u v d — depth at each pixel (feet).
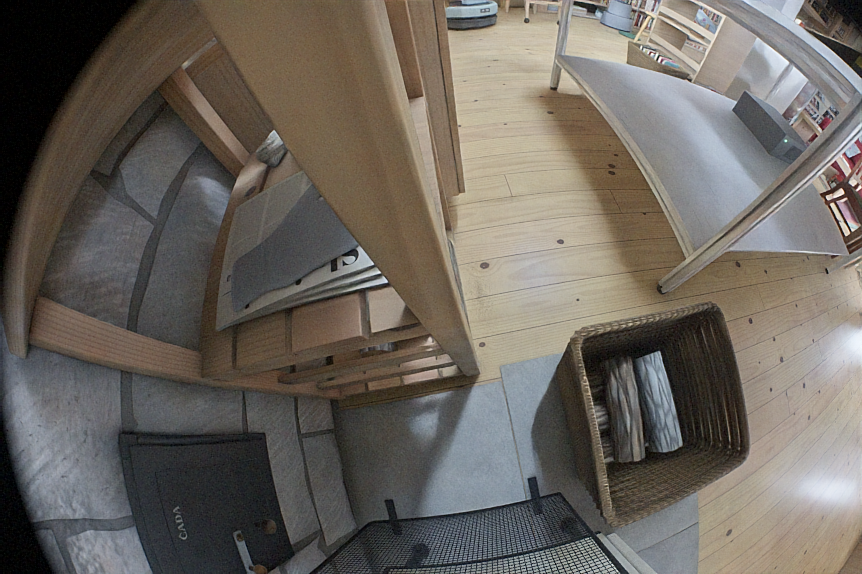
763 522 1.943
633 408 1.911
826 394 2.249
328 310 0.863
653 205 2.868
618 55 4.136
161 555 0.318
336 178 0.261
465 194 2.884
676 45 3.566
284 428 1.549
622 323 1.635
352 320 0.853
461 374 2.280
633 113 2.324
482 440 2.312
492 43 4.090
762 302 2.587
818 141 0.449
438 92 1.364
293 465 1.527
